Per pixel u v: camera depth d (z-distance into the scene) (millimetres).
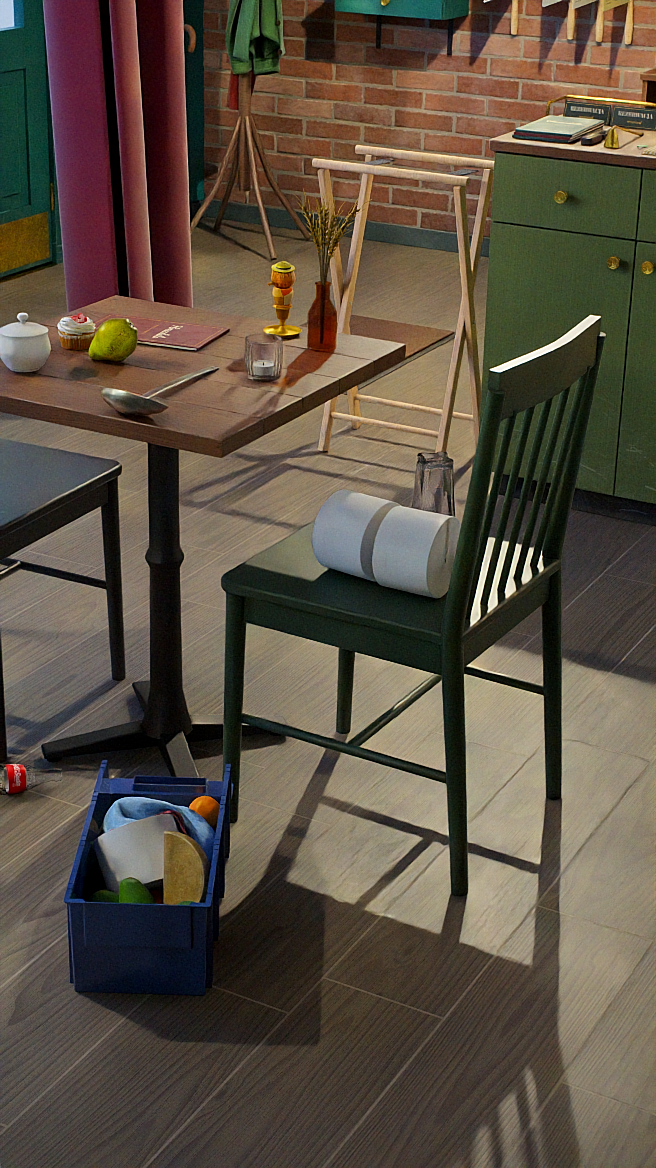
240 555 4285
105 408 2877
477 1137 2445
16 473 3440
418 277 6787
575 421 2961
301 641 3859
